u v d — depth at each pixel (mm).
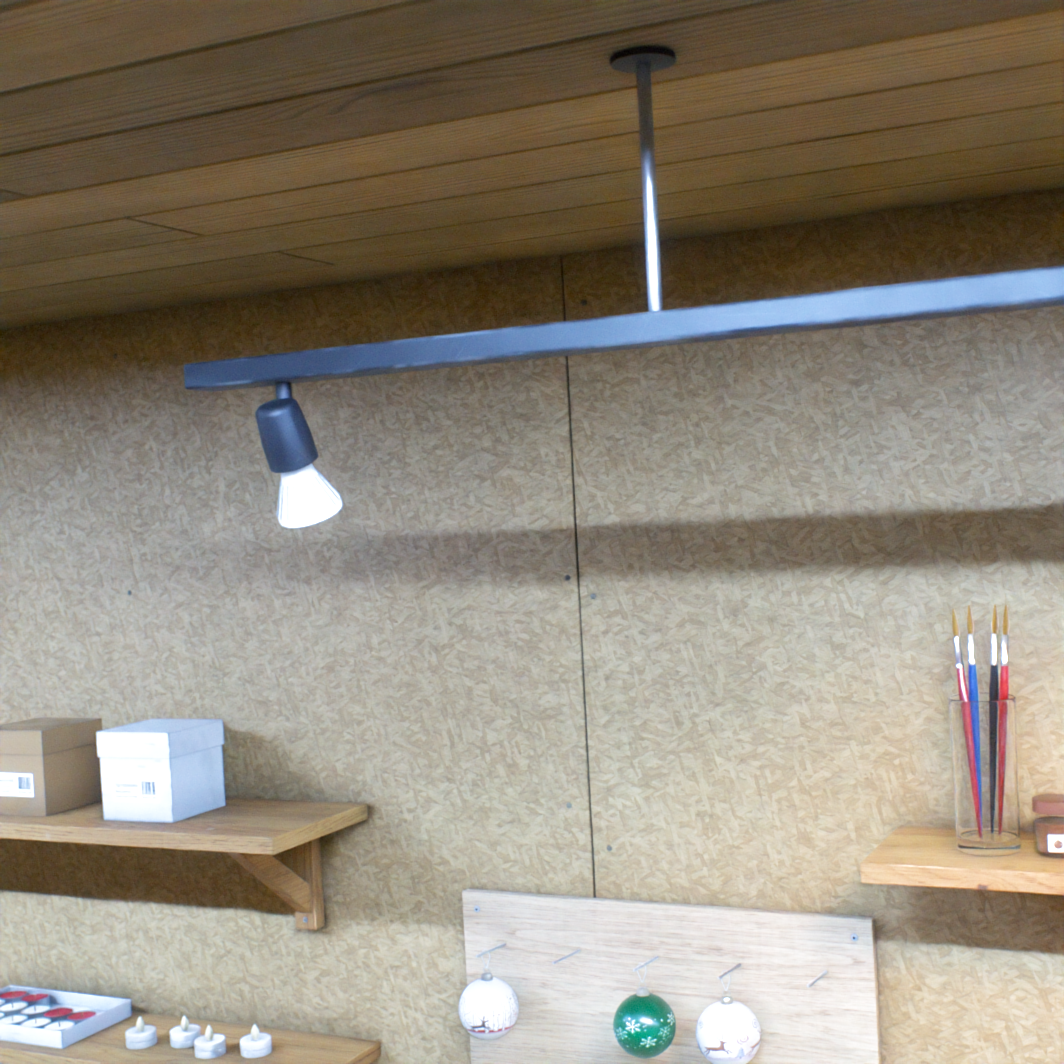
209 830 1764
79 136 1116
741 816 1675
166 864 2027
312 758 1919
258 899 1963
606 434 1728
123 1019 2022
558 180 1354
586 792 1755
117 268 1679
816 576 1628
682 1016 1699
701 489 1681
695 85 1066
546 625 1770
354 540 1880
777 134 1222
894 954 1607
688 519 1689
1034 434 1526
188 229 1482
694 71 1032
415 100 1067
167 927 2030
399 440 1847
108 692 2059
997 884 1391
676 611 1699
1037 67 1066
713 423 1672
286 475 1123
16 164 1190
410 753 1856
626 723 1731
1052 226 1511
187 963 2018
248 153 1193
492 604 1800
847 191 1466
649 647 1715
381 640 1868
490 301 1786
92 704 2072
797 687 1642
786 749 1650
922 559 1579
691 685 1695
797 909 1651
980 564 1554
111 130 1104
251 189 1321
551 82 1040
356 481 1876
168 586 2008
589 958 1746
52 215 1385
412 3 868
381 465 1859
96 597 2062
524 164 1281
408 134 1160
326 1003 1923
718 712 1682
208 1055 1855
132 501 2029
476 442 1801
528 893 1789
